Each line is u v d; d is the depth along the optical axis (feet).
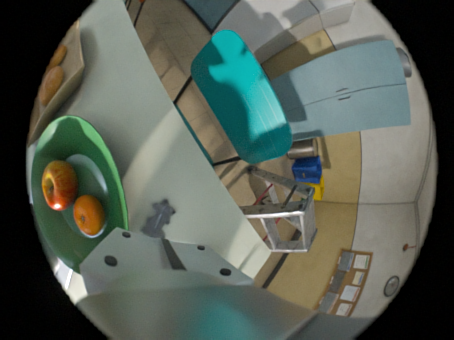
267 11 1.898
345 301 1.515
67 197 0.190
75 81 0.190
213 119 3.696
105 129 0.458
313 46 2.942
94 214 0.302
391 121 1.418
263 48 3.151
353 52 1.408
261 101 0.922
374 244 2.470
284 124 0.928
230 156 4.016
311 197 1.953
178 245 0.234
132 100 0.558
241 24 2.655
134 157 0.580
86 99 0.335
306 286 3.582
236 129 1.238
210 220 0.855
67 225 0.190
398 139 1.793
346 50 1.544
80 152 0.322
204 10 2.695
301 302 2.970
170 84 2.872
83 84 0.287
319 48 2.832
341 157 4.851
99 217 0.329
